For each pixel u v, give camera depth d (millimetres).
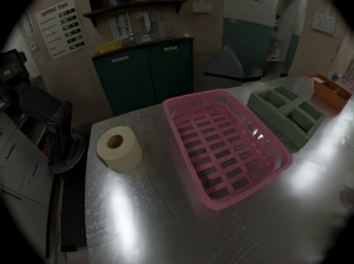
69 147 977
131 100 1421
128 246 135
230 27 1472
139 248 134
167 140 283
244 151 248
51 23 698
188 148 261
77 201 858
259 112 332
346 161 187
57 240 573
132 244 138
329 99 375
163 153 259
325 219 121
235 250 127
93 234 140
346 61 999
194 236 149
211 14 1282
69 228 671
